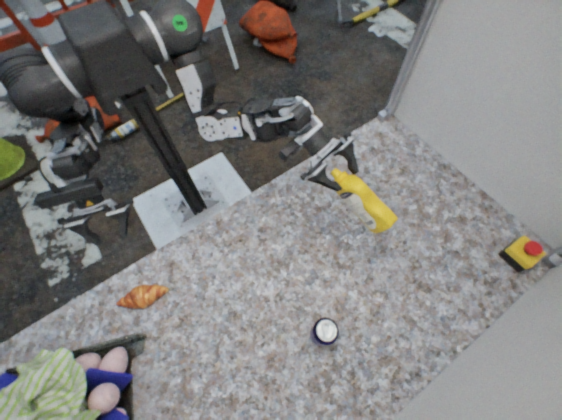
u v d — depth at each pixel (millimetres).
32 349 774
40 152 1993
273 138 729
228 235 906
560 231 826
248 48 2436
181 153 1974
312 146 679
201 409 710
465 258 864
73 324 799
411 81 965
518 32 666
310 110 671
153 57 635
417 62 911
